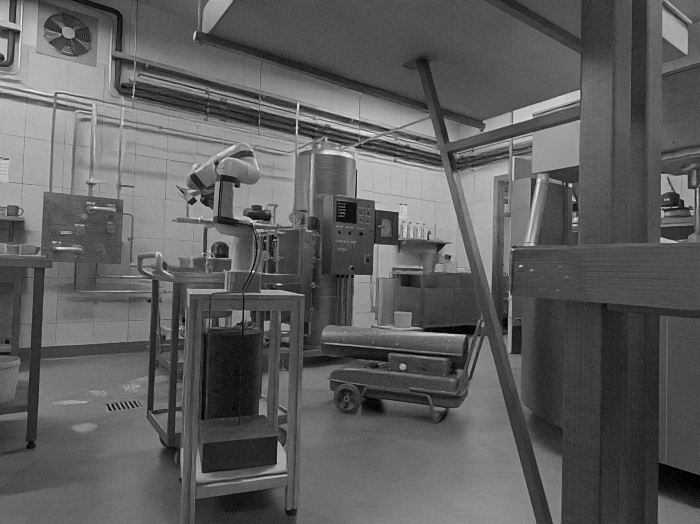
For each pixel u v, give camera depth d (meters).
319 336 4.277
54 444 2.119
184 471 1.437
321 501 1.662
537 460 2.091
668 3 1.069
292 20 1.045
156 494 1.679
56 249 3.743
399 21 1.036
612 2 0.731
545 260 0.454
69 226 3.929
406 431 2.429
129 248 4.365
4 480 1.754
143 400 2.860
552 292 0.446
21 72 3.895
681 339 1.710
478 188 6.639
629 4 0.753
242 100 4.964
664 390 1.750
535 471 0.903
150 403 2.130
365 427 2.474
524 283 0.472
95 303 4.199
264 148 5.168
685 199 4.514
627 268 0.391
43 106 3.982
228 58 4.936
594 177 0.743
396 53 1.187
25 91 3.848
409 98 1.487
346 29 1.077
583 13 0.769
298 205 4.421
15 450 2.039
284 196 5.307
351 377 2.758
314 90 5.548
